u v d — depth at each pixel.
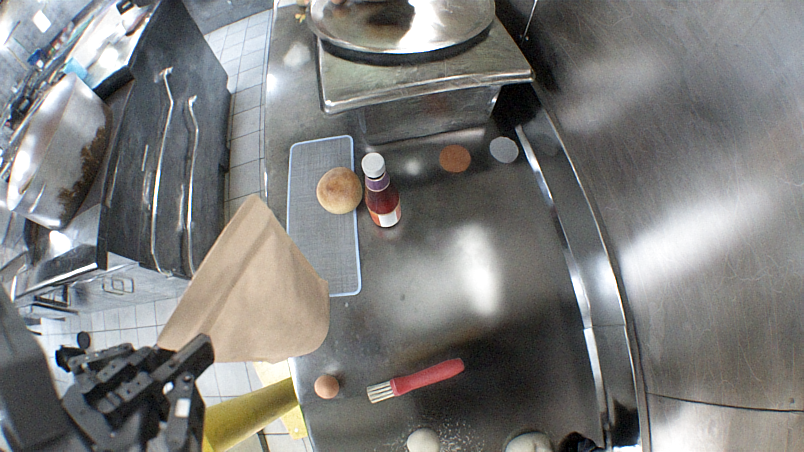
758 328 0.163
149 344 1.324
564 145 0.519
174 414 0.102
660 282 0.345
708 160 0.228
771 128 0.129
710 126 0.212
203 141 1.388
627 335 0.409
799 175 0.105
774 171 0.137
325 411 0.493
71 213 0.597
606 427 0.453
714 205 0.231
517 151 0.650
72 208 0.593
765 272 0.160
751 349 0.169
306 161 0.648
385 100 0.478
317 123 0.686
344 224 0.602
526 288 0.563
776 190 0.138
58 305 0.625
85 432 0.060
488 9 0.517
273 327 0.247
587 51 0.384
